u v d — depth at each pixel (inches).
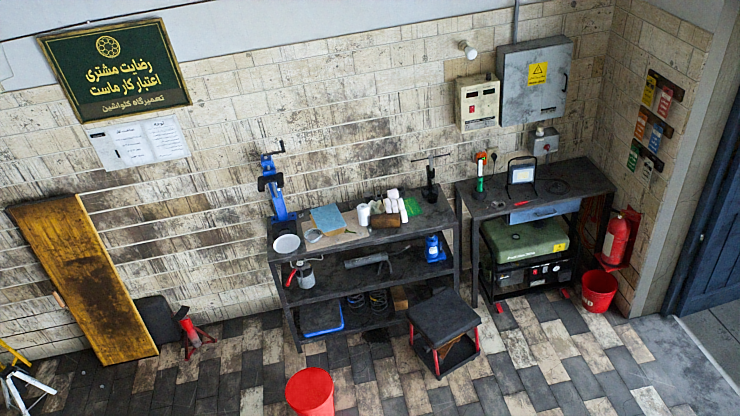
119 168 115.26
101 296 129.27
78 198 114.87
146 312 136.28
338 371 132.38
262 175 117.58
